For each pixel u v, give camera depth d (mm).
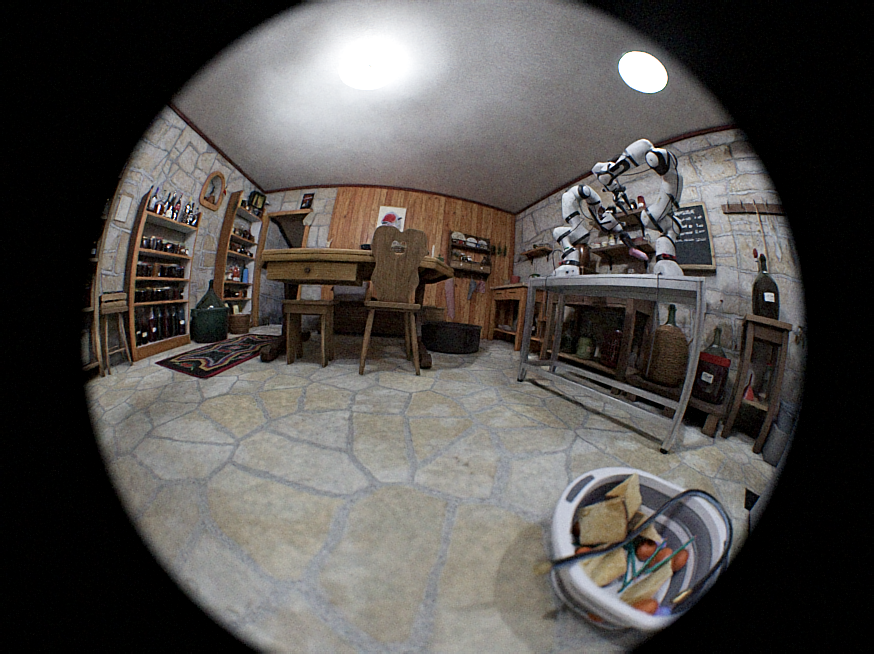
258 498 254
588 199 1018
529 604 126
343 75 513
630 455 493
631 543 157
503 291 2893
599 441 623
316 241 2526
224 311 1361
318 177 2094
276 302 3051
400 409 860
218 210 1198
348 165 1949
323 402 799
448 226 2980
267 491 287
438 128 1385
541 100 800
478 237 3106
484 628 91
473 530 319
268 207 2148
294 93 560
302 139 1226
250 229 2037
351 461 496
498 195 2671
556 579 154
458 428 754
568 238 1097
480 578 199
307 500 316
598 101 555
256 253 2162
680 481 263
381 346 2095
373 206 2631
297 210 2311
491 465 547
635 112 437
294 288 1534
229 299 1717
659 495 196
